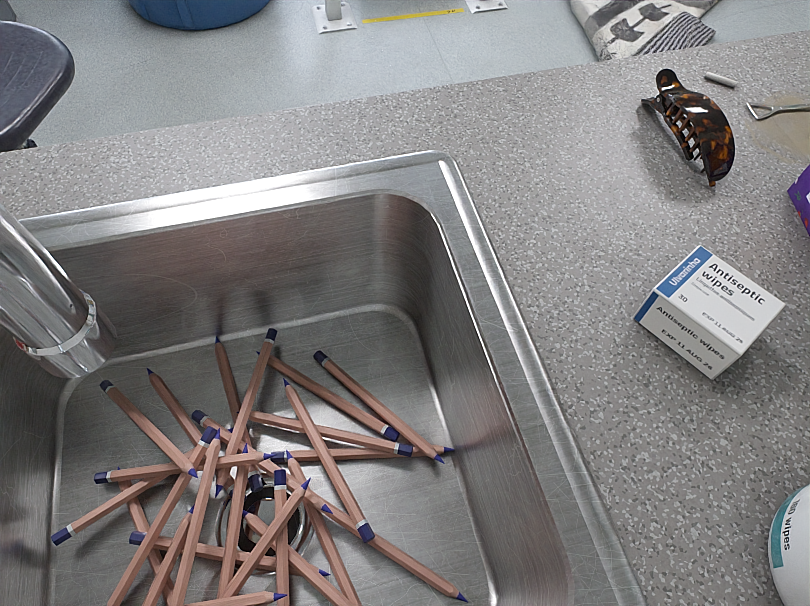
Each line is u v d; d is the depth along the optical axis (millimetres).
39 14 2153
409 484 546
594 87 599
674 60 626
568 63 2065
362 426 576
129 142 542
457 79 2004
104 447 559
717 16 2241
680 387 420
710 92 599
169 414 578
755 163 545
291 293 598
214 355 614
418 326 628
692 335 412
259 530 503
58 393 581
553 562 372
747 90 602
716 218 508
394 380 603
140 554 485
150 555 500
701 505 376
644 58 627
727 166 513
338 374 593
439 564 510
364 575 504
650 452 394
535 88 596
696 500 378
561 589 360
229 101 1918
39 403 549
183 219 491
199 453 508
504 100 585
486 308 450
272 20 2165
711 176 514
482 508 507
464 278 465
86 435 565
